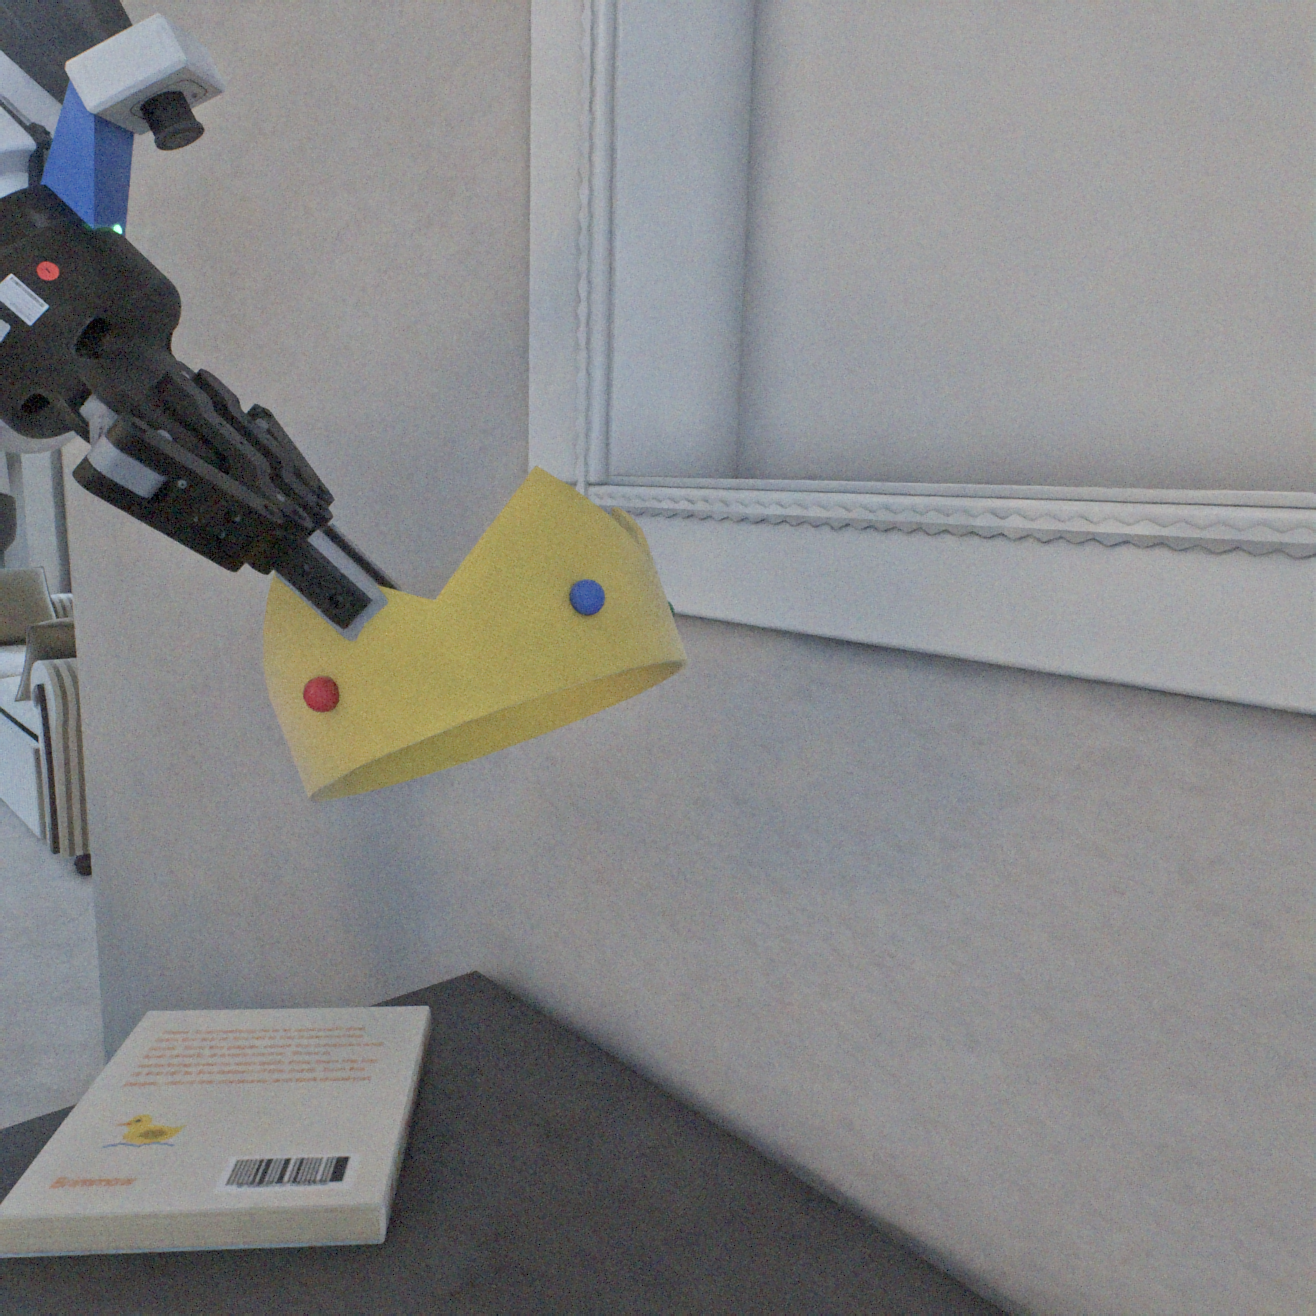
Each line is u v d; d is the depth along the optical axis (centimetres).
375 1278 52.1
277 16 98.3
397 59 83.8
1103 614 44.5
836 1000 59.6
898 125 63.6
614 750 72.1
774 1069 63.8
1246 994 43.3
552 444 71.2
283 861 117.2
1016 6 57.5
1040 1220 51.3
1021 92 57.8
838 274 67.9
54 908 280.9
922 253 63.3
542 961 81.1
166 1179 55.4
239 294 110.9
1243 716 42.3
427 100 81.2
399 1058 67.4
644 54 65.3
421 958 95.6
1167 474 54.1
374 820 99.8
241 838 126.0
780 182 70.6
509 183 74.6
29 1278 51.5
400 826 96.0
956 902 53.1
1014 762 50.0
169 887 148.7
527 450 76.1
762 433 73.9
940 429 63.5
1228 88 50.3
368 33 86.6
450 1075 69.9
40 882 298.0
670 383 70.7
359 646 38.8
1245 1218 44.2
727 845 64.9
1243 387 51.1
